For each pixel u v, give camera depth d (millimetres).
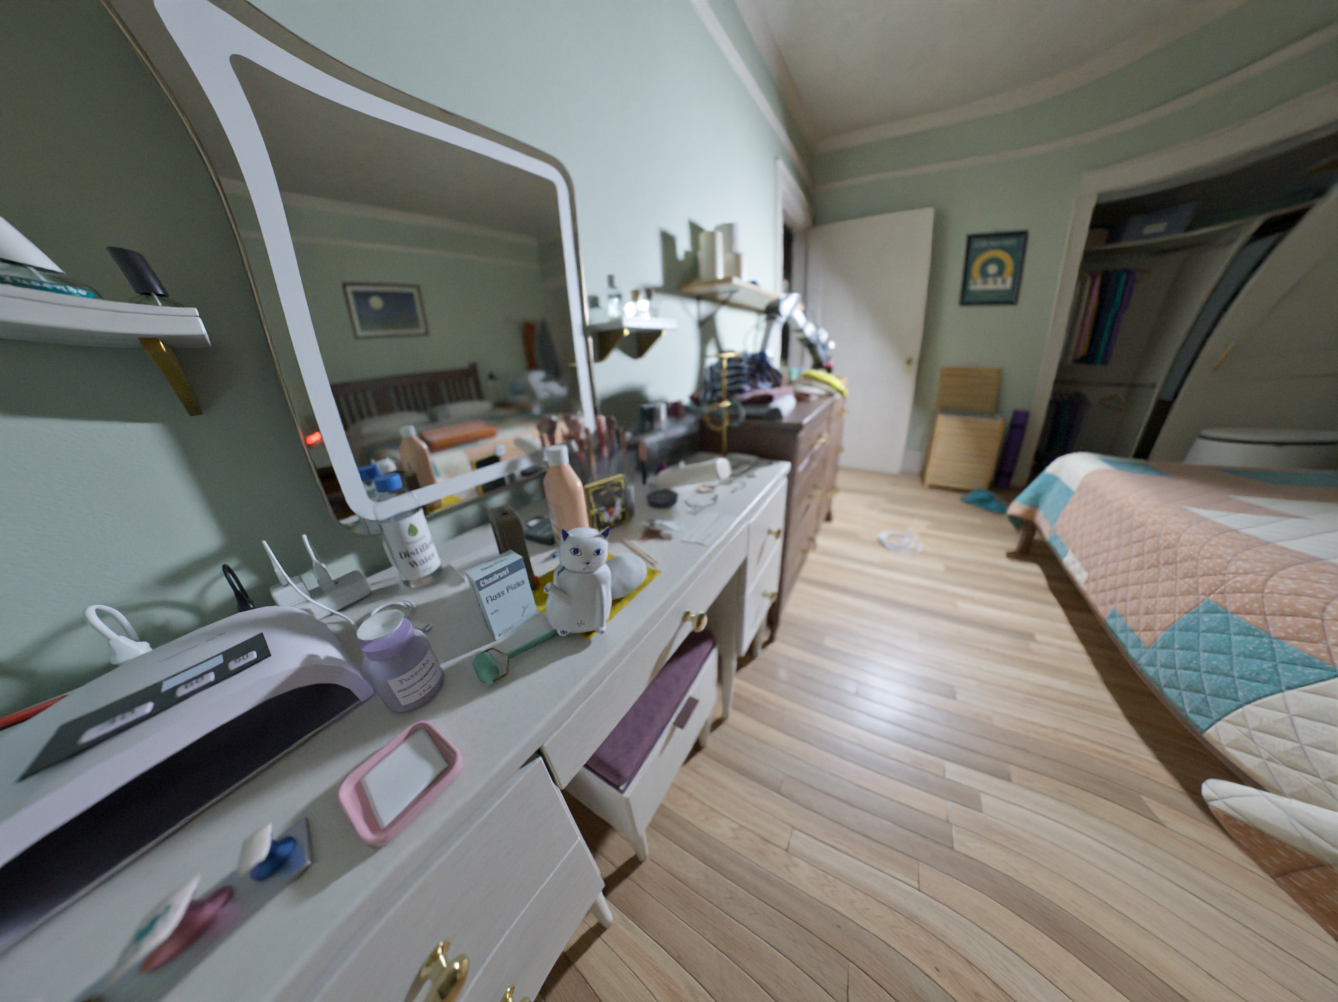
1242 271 1652
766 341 1374
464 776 244
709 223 1292
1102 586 918
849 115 2019
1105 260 1969
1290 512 756
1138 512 864
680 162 1073
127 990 151
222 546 371
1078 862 564
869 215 2401
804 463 1125
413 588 488
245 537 392
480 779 243
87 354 277
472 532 657
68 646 291
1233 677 560
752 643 1269
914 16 1295
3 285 209
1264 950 508
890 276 2356
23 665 280
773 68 1573
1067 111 1635
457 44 482
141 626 319
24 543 270
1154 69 1482
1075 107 1616
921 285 2257
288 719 271
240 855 168
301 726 266
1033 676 970
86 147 270
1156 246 1879
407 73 439
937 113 1909
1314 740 489
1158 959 487
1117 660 959
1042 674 970
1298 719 501
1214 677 580
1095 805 637
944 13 1284
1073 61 1525
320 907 164
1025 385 2215
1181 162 1502
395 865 184
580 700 331
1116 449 2347
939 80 1643
